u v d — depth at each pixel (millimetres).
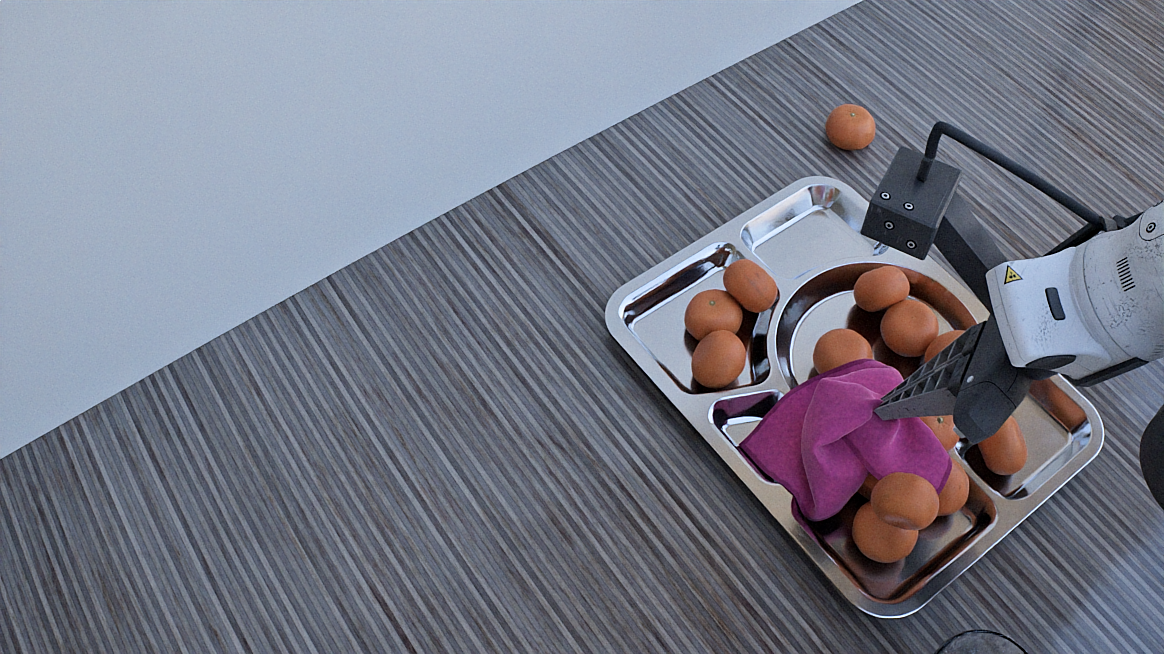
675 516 886
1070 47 1196
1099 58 1184
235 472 928
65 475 933
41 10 684
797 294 984
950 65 1183
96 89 753
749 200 1078
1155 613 808
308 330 1013
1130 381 934
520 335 998
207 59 795
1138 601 815
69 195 802
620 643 826
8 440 936
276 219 956
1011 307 628
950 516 870
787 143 1122
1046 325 625
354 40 868
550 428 940
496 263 1048
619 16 1034
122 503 914
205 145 851
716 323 953
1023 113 1135
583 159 1121
